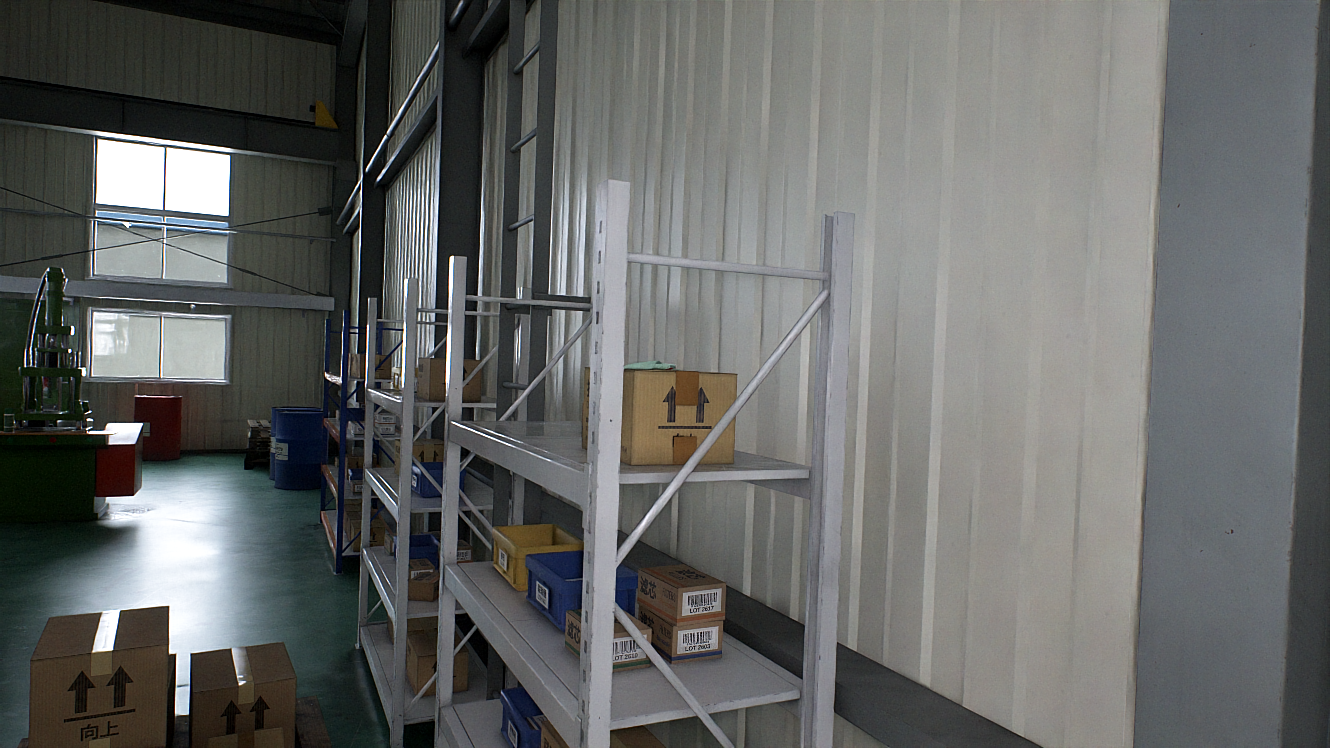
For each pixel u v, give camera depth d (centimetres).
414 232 746.5
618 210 137.3
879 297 179.5
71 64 1170.2
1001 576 148.1
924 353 166.9
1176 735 89.8
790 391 209.0
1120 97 129.7
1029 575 142.4
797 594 203.5
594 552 137.5
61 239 1172.1
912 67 171.9
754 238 223.3
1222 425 86.3
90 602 516.5
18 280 1101.8
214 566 612.2
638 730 199.3
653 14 290.7
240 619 495.0
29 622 475.7
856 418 183.0
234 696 287.0
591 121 342.1
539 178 283.4
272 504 865.0
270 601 532.5
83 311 1185.9
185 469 1086.5
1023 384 142.9
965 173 158.2
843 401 158.5
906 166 172.6
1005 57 150.3
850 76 190.5
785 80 214.7
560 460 161.7
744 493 224.6
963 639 155.6
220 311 1260.6
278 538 710.6
